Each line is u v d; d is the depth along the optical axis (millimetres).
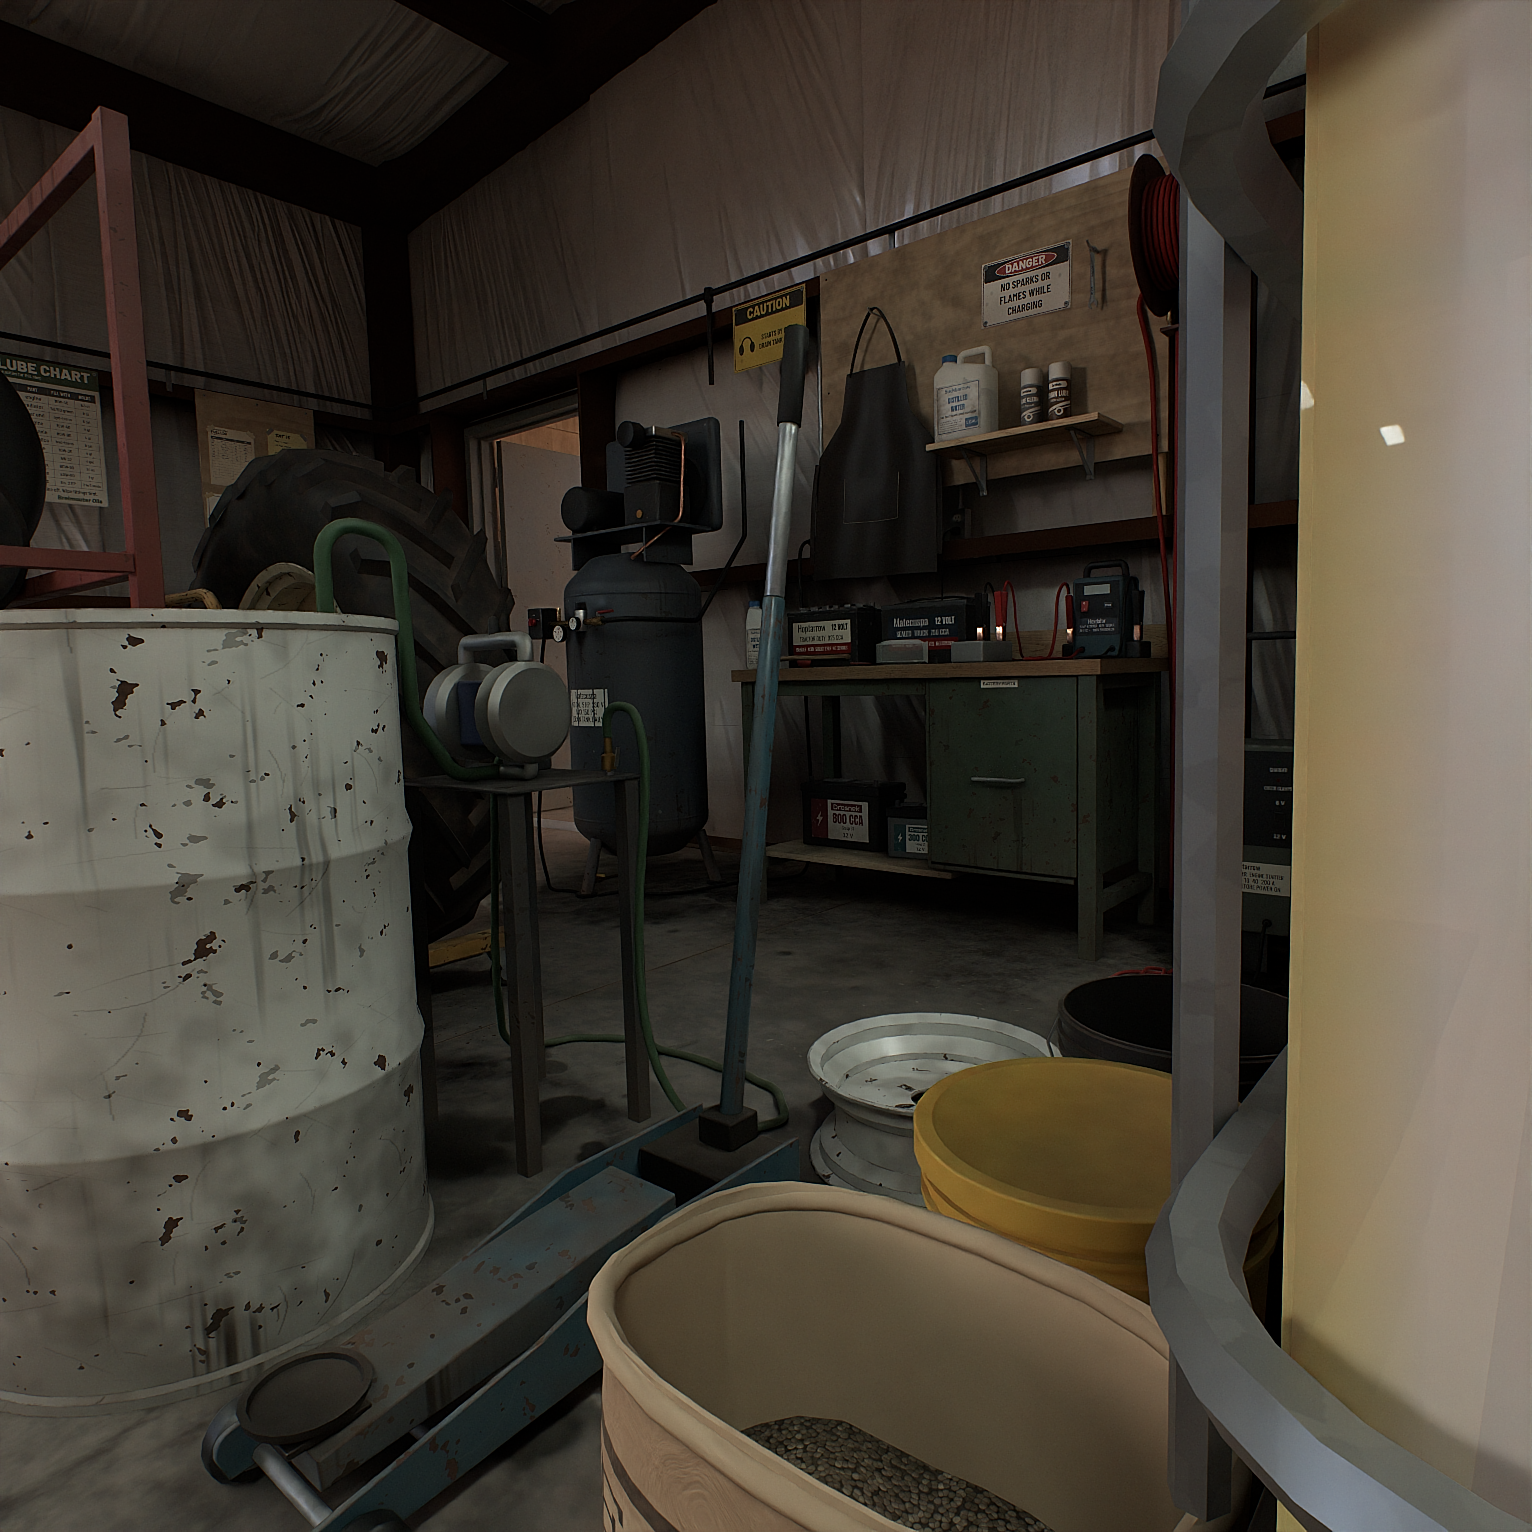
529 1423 999
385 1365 966
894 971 2588
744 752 3350
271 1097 1135
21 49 4188
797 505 4032
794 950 2809
